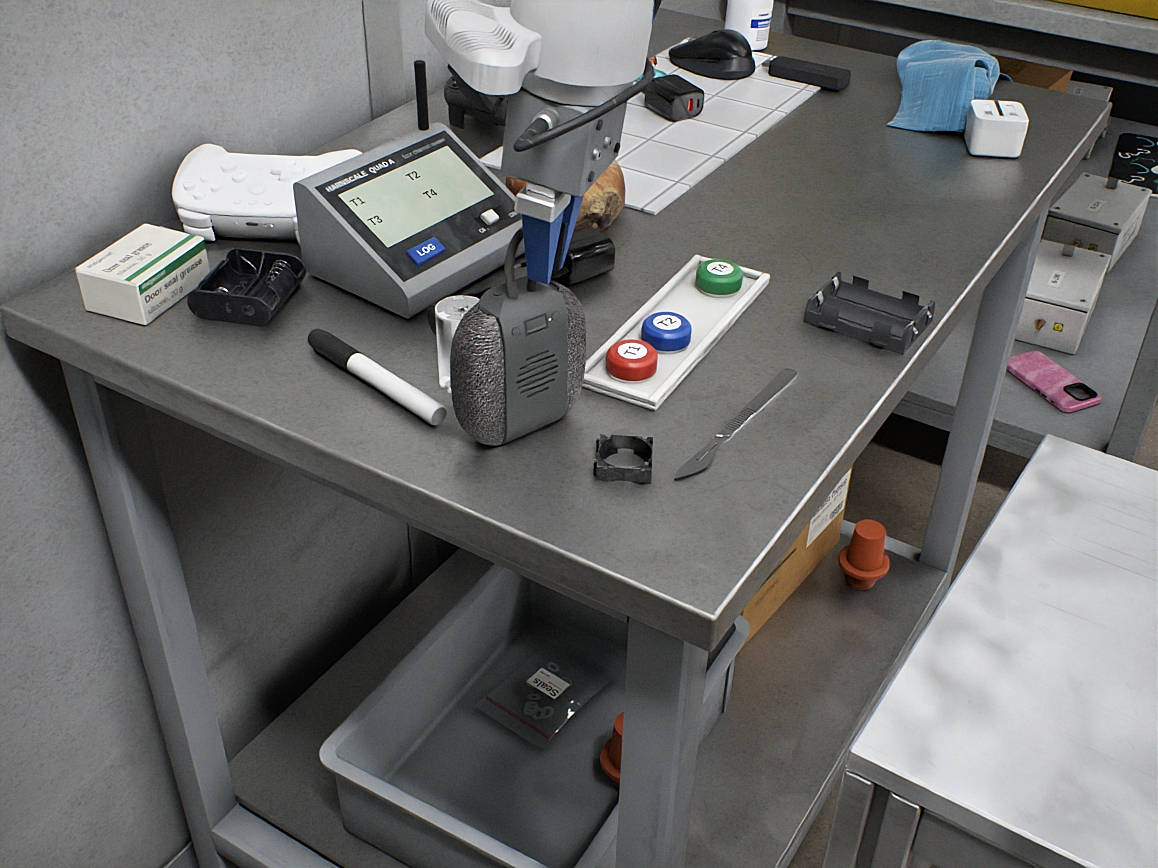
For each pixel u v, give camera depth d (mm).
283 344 890
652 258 1002
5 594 1053
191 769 1249
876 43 2505
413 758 1362
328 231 925
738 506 752
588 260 954
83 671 1164
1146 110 2901
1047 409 1925
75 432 1059
